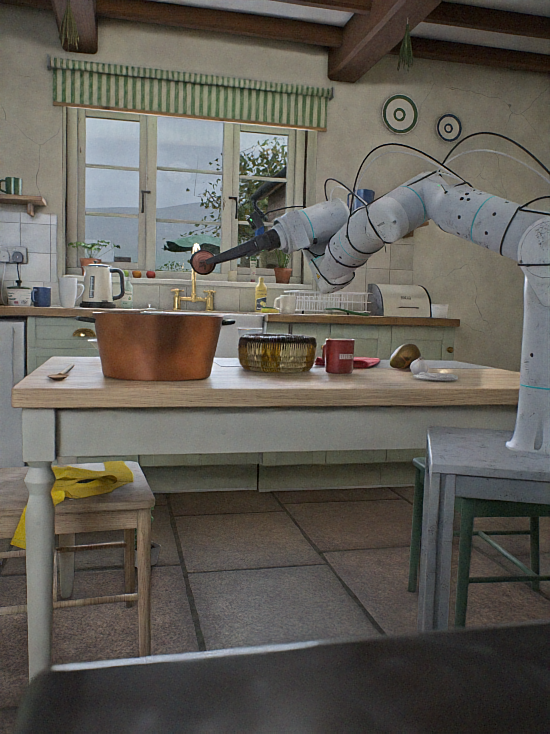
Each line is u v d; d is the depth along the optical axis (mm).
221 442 1448
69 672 159
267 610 2043
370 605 2097
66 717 142
